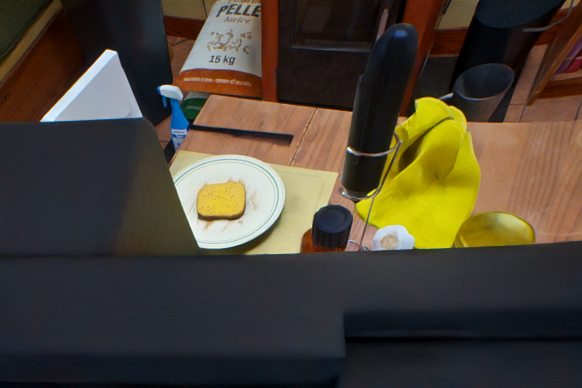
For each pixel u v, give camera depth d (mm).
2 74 1744
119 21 1567
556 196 579
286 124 713
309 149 680
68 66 2004
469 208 578
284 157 680
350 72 1349
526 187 592
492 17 1721
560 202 574
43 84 1904
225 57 1702
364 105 376
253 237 585
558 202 574
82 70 2085
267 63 1418
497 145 632
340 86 1393
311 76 1400
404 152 605
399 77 352
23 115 1849
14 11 1740
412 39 337
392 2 1166
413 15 1199
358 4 1354
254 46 1709
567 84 1658
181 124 1728
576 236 548
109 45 1637
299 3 1399
